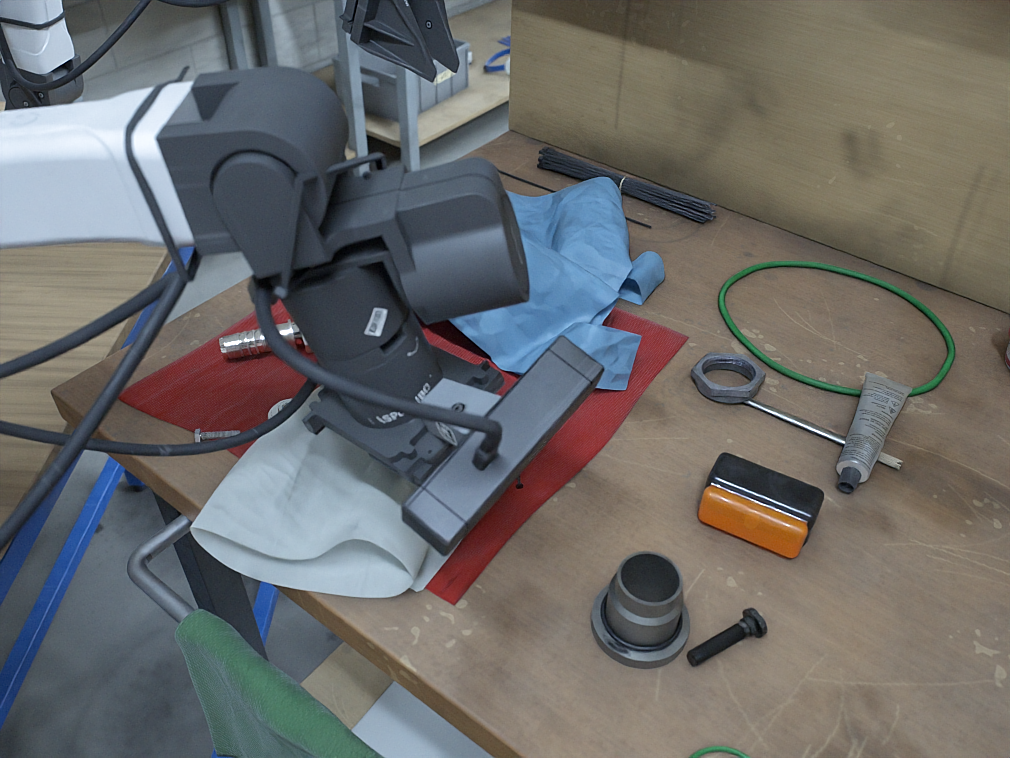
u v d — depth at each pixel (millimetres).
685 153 896
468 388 442
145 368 693
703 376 676
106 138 350
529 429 419
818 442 646
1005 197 723
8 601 1556
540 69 954
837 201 820
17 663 1319
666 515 590
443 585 542
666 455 633
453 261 390
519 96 993
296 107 363
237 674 544
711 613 532
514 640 515
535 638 516
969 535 582
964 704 488
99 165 355
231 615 897
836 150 794
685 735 473
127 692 1430
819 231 848
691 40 825
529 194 916
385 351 435
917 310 775
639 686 494
